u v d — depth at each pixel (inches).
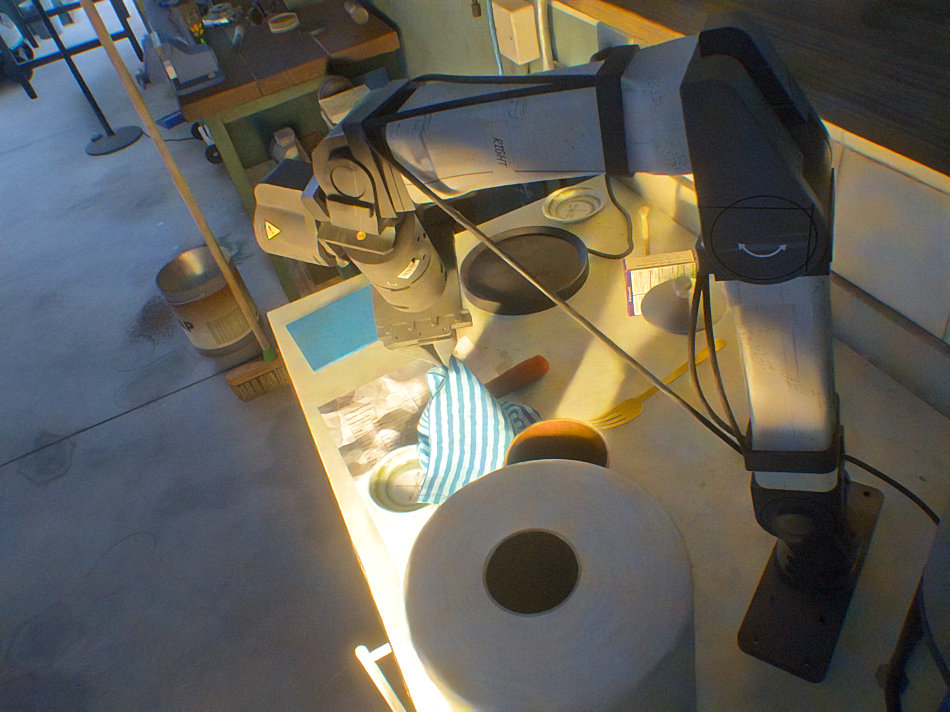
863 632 24.10
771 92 16.14
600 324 37.40
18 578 79.43
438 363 27.41
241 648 68.33
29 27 251.17
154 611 73.09
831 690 23.02
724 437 21.05
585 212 44.46
